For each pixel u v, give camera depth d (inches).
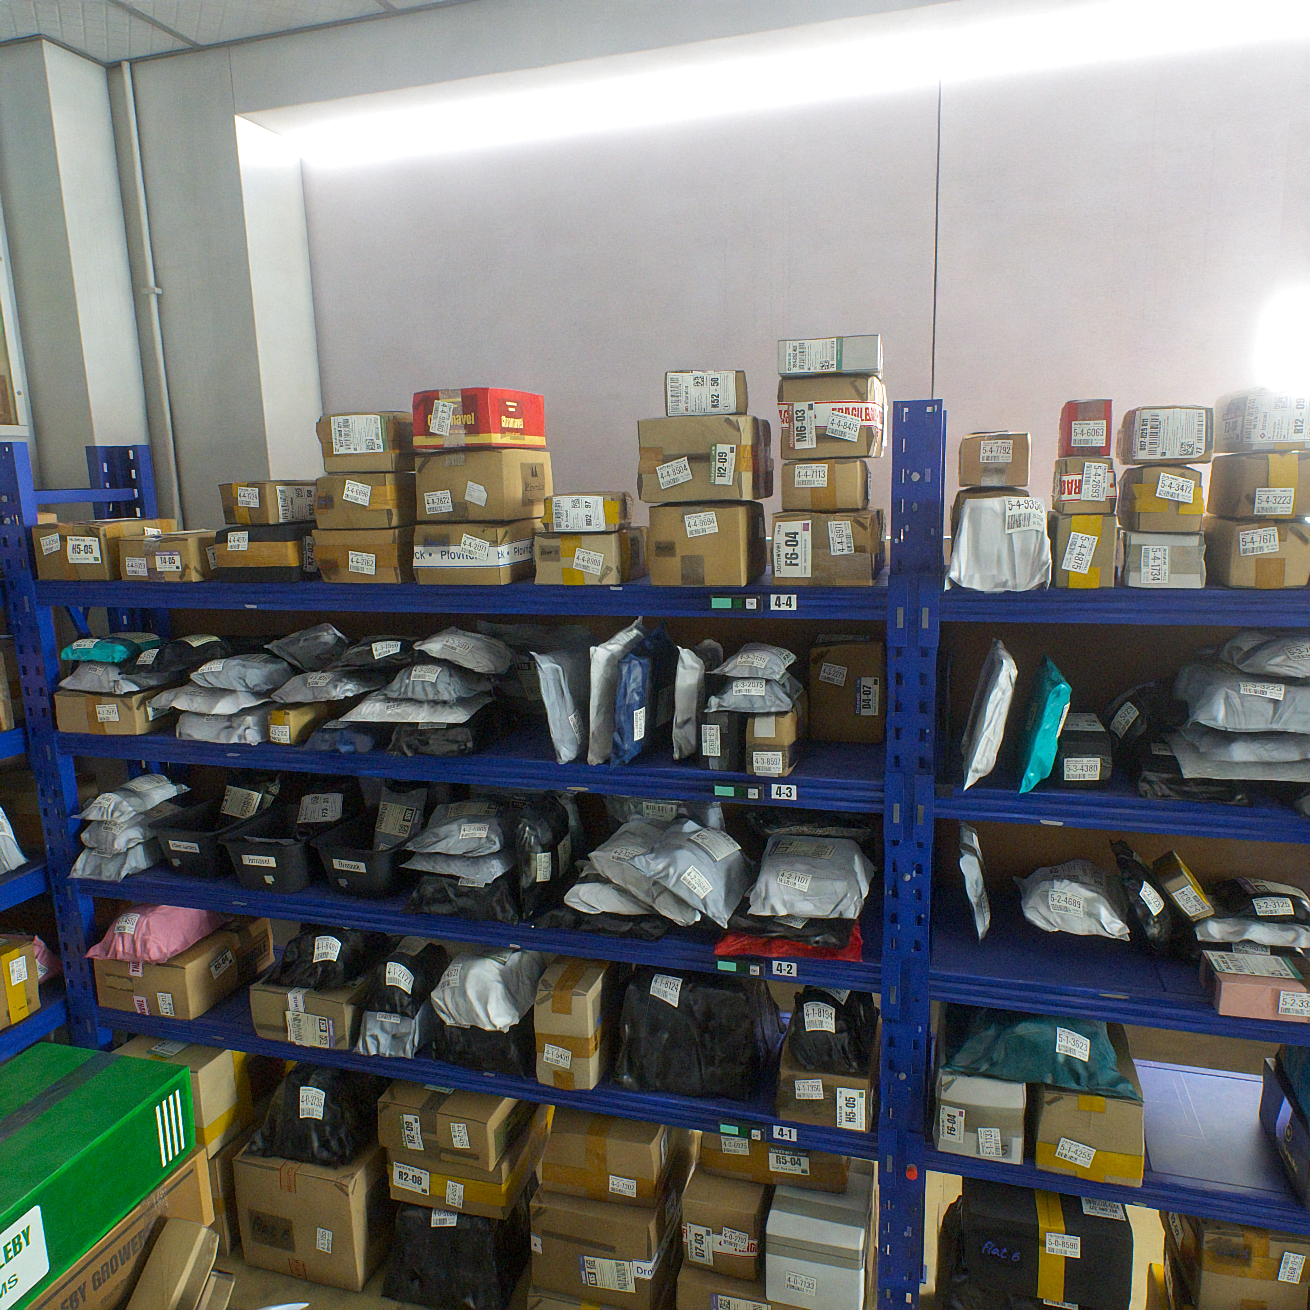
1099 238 96.46
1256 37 89.88
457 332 117.69
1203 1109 77.60
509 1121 89.16
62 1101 57.27
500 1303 89.05
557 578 73.59
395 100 105.76
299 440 120.82
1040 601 65.12
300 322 120.34
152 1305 54.83
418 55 101.47
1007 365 100.95
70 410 112.44
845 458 71.38
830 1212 78.89
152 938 93.83
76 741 91.89
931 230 100.74
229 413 116.02
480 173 113.26
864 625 84.43
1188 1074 82.06
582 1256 84.39
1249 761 61.73
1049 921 71.66
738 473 67.25
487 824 82.77
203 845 91.05
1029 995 70.22
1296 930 70.61
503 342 116.26
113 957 94.13
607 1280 84.11
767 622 86.84
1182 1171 70.92
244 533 80.95
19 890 93.94
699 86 104.19
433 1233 90.18
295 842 88.67
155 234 114.40
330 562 79.40
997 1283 73.12
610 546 72.12
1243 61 90.49
